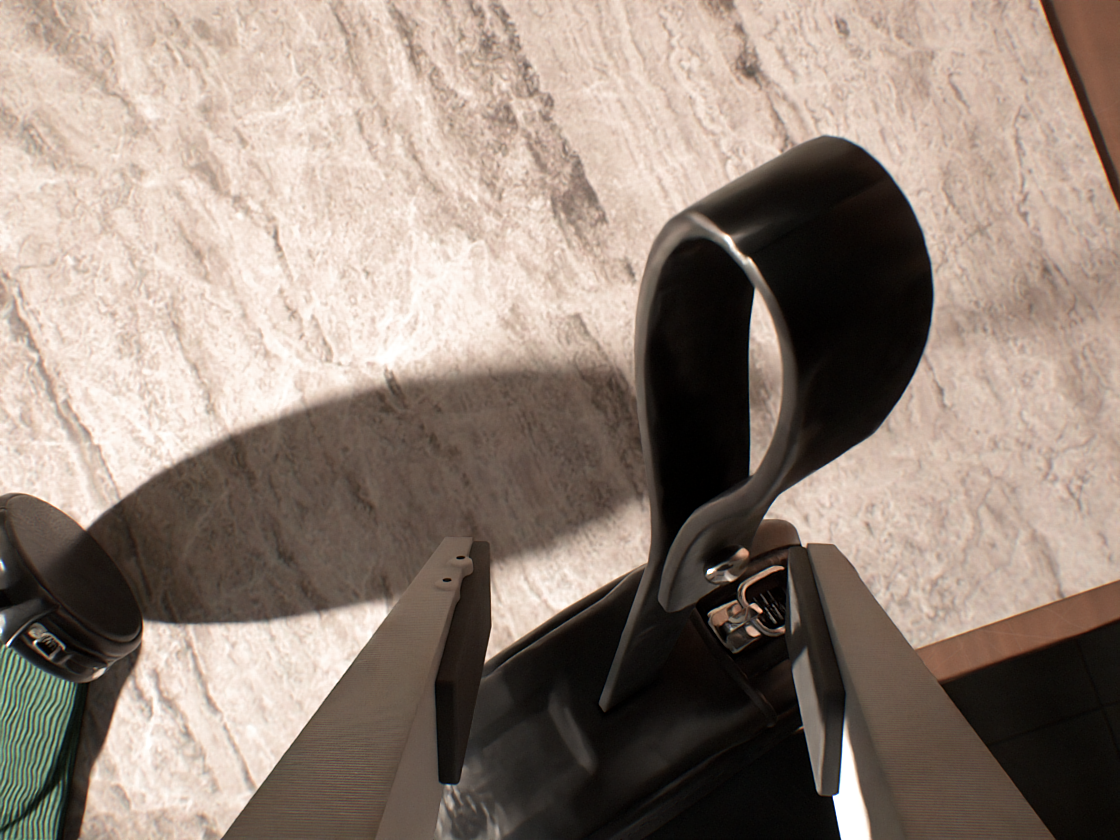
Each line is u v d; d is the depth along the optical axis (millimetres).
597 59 529
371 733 116
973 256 516
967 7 518
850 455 519
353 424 534
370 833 101
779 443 63
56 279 544
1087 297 513
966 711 1456
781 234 56
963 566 515
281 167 538
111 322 542
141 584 540
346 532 534
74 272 544
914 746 113
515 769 158
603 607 162
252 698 535
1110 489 511
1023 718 1451
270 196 538
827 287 56
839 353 58
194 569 538
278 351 537
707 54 526
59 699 535
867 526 518
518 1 532
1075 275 513
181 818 537
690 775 157
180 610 538
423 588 146
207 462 538
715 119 525
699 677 158
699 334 75
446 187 533
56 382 544
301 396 536
